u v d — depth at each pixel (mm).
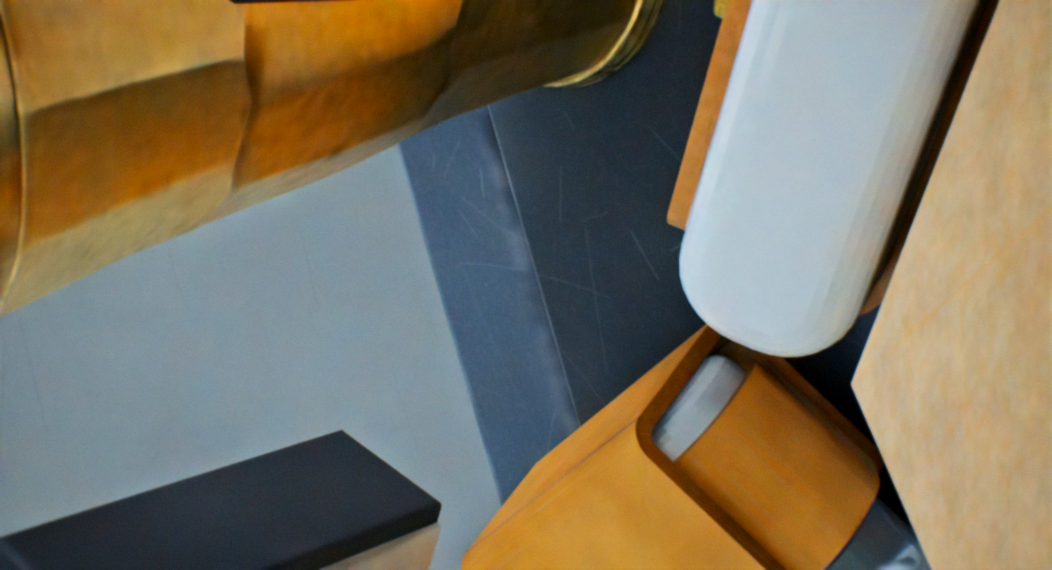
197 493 120
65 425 495
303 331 548
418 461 571
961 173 164
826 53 169
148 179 192
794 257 182
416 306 577
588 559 241
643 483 225
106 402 504
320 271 555
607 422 245
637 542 233
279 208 548
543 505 242
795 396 241
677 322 268
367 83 212
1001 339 153
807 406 241
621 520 232
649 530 230
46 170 178
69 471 494
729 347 242
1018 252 151
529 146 284
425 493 128
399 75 217
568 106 274
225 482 122
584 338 287
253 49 195
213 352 527
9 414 485
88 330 503
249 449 531
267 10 195
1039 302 147
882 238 179
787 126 175
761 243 182
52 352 495
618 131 267
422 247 582
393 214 576
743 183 180
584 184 276
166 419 515
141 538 113
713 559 226
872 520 230
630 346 279
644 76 259
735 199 181
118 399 506
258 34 195
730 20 187
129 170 189
